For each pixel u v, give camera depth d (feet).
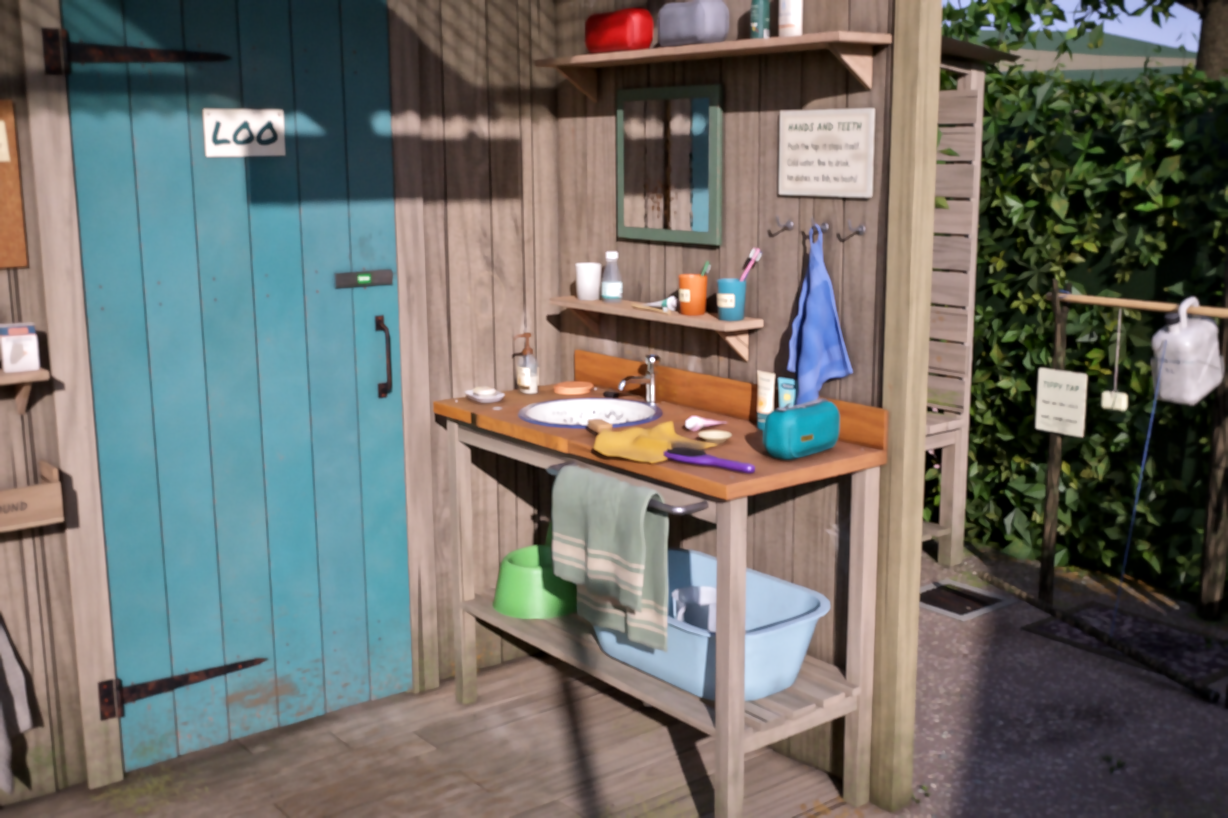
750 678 9.487
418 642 12.094
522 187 12.165
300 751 11.049
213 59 10.148
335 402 11.222
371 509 11.592
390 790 10.367
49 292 9.660
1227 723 11.459
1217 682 12.327
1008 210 15.842
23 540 9.864
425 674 12.193
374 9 10.929
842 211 9.658
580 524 9.519
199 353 10.428
